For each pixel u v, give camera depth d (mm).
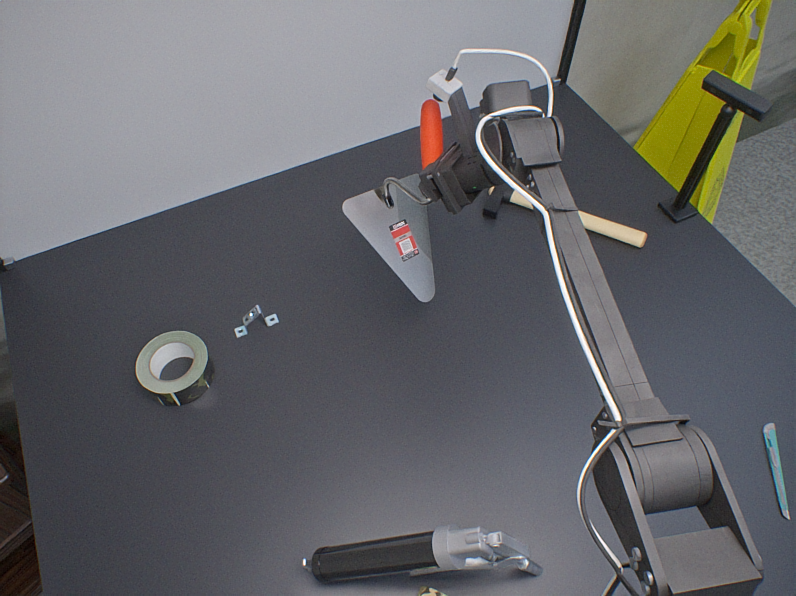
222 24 1105
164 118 1195
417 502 991
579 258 621
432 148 878
